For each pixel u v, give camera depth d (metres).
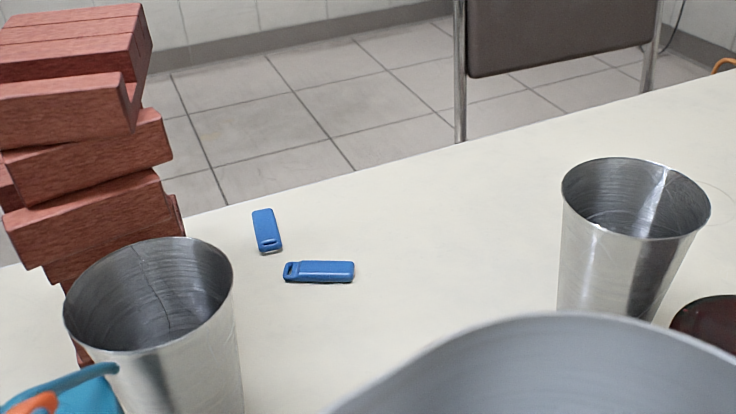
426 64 2.511
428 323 0.387
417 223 0.467
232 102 2.295
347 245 0.449
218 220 0.478
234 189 1.842
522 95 2.268
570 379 0.181
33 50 0.291
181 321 0.330
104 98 0.261
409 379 0.158
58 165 0.273
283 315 0.396
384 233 0.459
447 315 0.392
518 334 0.170
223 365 0.287
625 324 0.164
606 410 0.185
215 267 0.301
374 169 0.528
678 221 0.339
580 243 0.319
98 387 0.226
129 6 0.338
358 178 0.518
